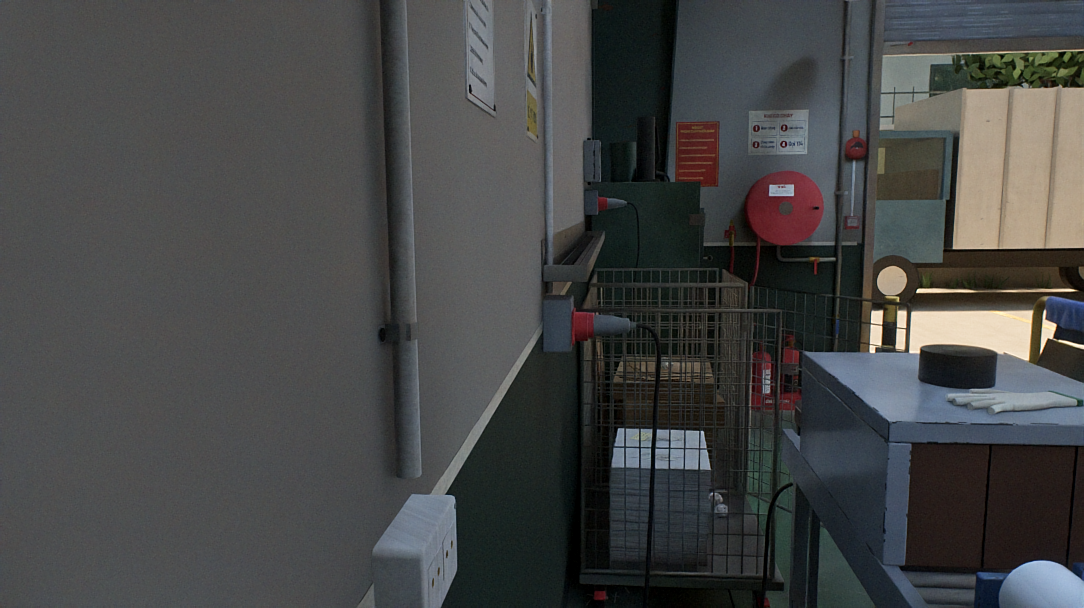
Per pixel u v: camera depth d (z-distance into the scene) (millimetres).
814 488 1914
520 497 1463
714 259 5499
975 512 1397
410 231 600
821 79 5264
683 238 4291
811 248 5421
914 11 5095
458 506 894
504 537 1258
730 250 5413
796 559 2187
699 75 5341
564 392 2649
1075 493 1375
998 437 1371
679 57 5338
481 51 1016
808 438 1976
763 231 5217
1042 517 1386
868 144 5233
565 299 1863
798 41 5246
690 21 5299
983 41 5068
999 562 1405
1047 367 3720
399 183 590
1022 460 1377
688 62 5336
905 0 5092
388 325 604
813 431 1925
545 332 1871
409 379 611
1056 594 978
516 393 1401
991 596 1099
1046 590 993
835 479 1729
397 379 612
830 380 1772
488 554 1103
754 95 5322
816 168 5346
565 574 2729
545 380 1957
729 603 2797
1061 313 3600
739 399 3336
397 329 605
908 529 1414
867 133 5254
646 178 4586
